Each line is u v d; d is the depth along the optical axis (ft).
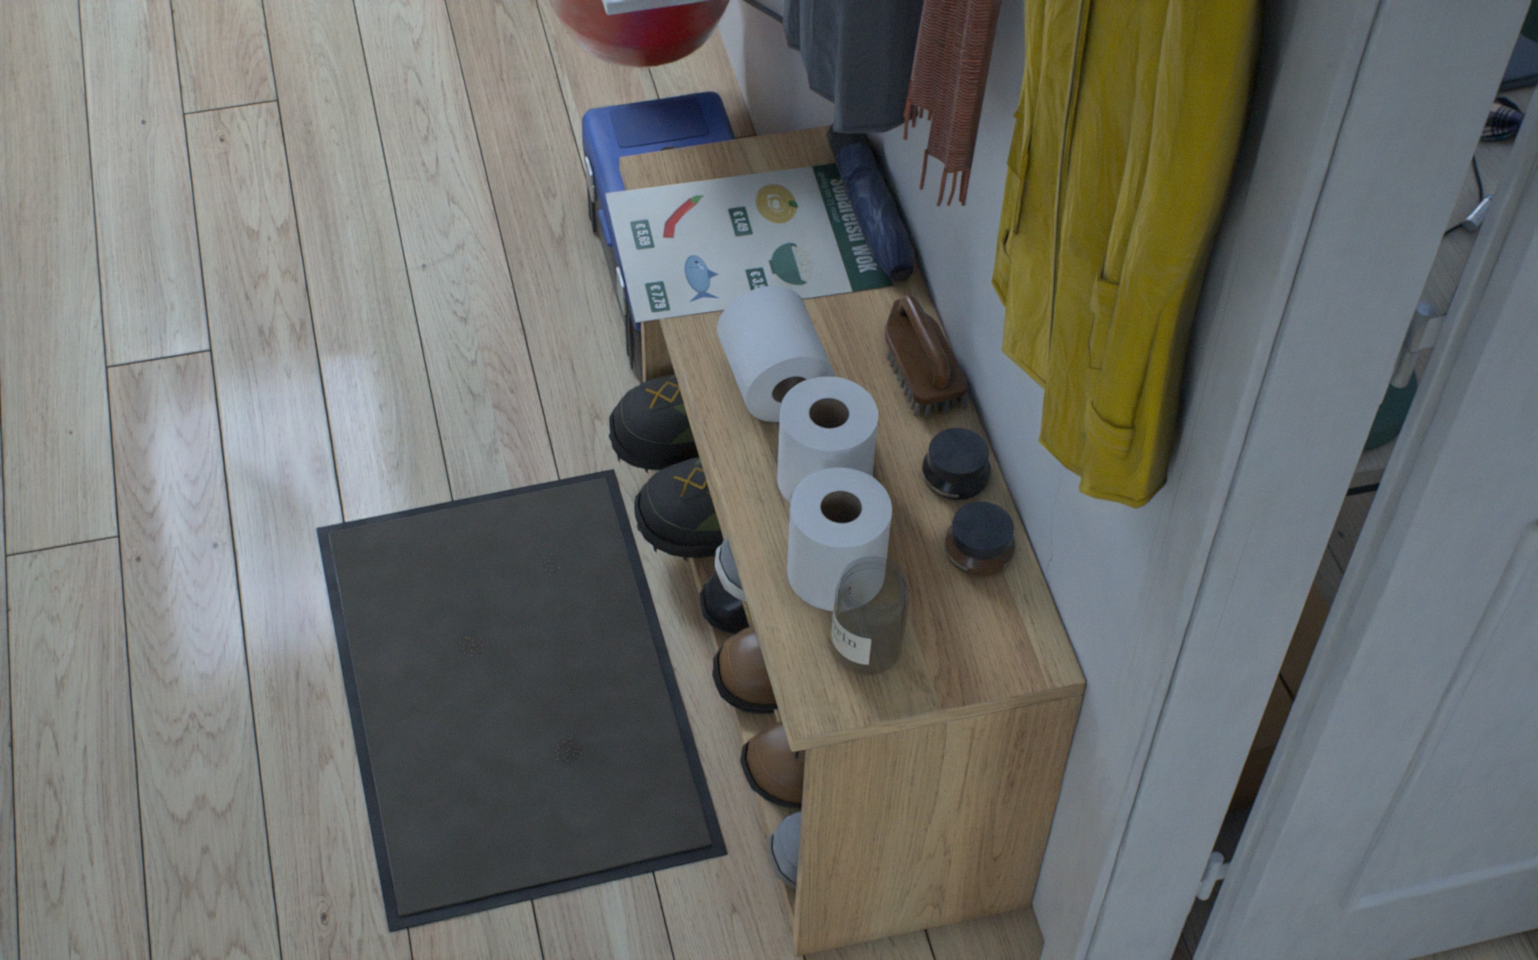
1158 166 4.792
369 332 9.932
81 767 8.474
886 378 7.730
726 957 7.994
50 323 9.944
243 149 10.690
